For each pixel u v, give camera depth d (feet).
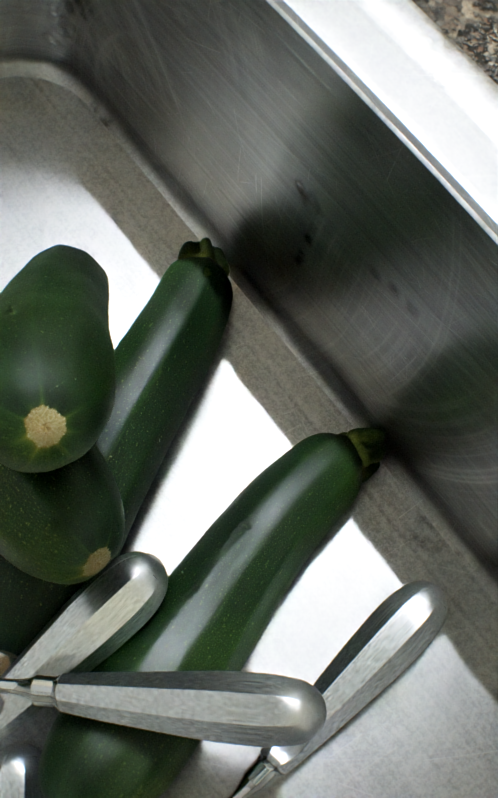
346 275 1.462
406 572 1.585
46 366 1.093
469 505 1.526
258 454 1.641
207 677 1.269
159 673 1.293
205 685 1.258
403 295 1.365
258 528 1.467
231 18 1.336
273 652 1.540
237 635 1.423
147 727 1.281
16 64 1.871
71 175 1.801
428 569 1.587
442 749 1.497
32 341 1.111
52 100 1.853
